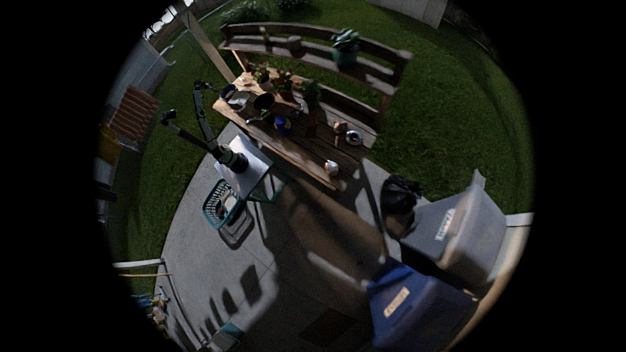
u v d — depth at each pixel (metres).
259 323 1.411
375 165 1.765
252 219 1.773
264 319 1.427
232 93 1.104
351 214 1.669
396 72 0.507
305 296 1.487
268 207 1.787
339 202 1.715
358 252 1.560
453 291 0.512
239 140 1.250
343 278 1.503
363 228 1.618
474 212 0.609
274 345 1.285
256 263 1.639
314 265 1.576
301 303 1.466
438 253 0.723
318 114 1.029
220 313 1.466
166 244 1.815
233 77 1.582
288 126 0.957
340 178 0.919
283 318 1.421
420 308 0.527
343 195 1.728
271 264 1.622
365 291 1.429
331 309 1.403
